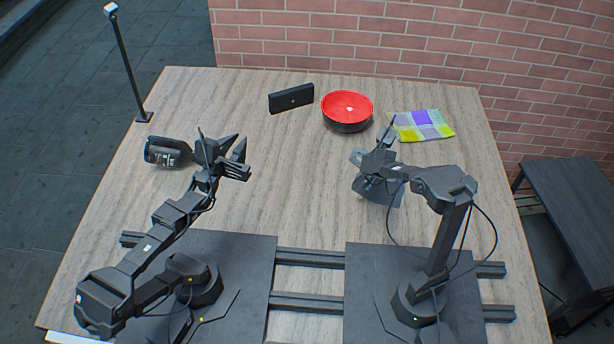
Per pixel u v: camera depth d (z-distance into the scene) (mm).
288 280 1111
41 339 1755
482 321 991
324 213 1270
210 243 1130
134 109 2942
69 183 2436
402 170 853
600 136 2052
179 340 914
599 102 1879
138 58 3423
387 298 1024
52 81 3198
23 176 2463
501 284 1113
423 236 1221
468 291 1049
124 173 1357
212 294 969
